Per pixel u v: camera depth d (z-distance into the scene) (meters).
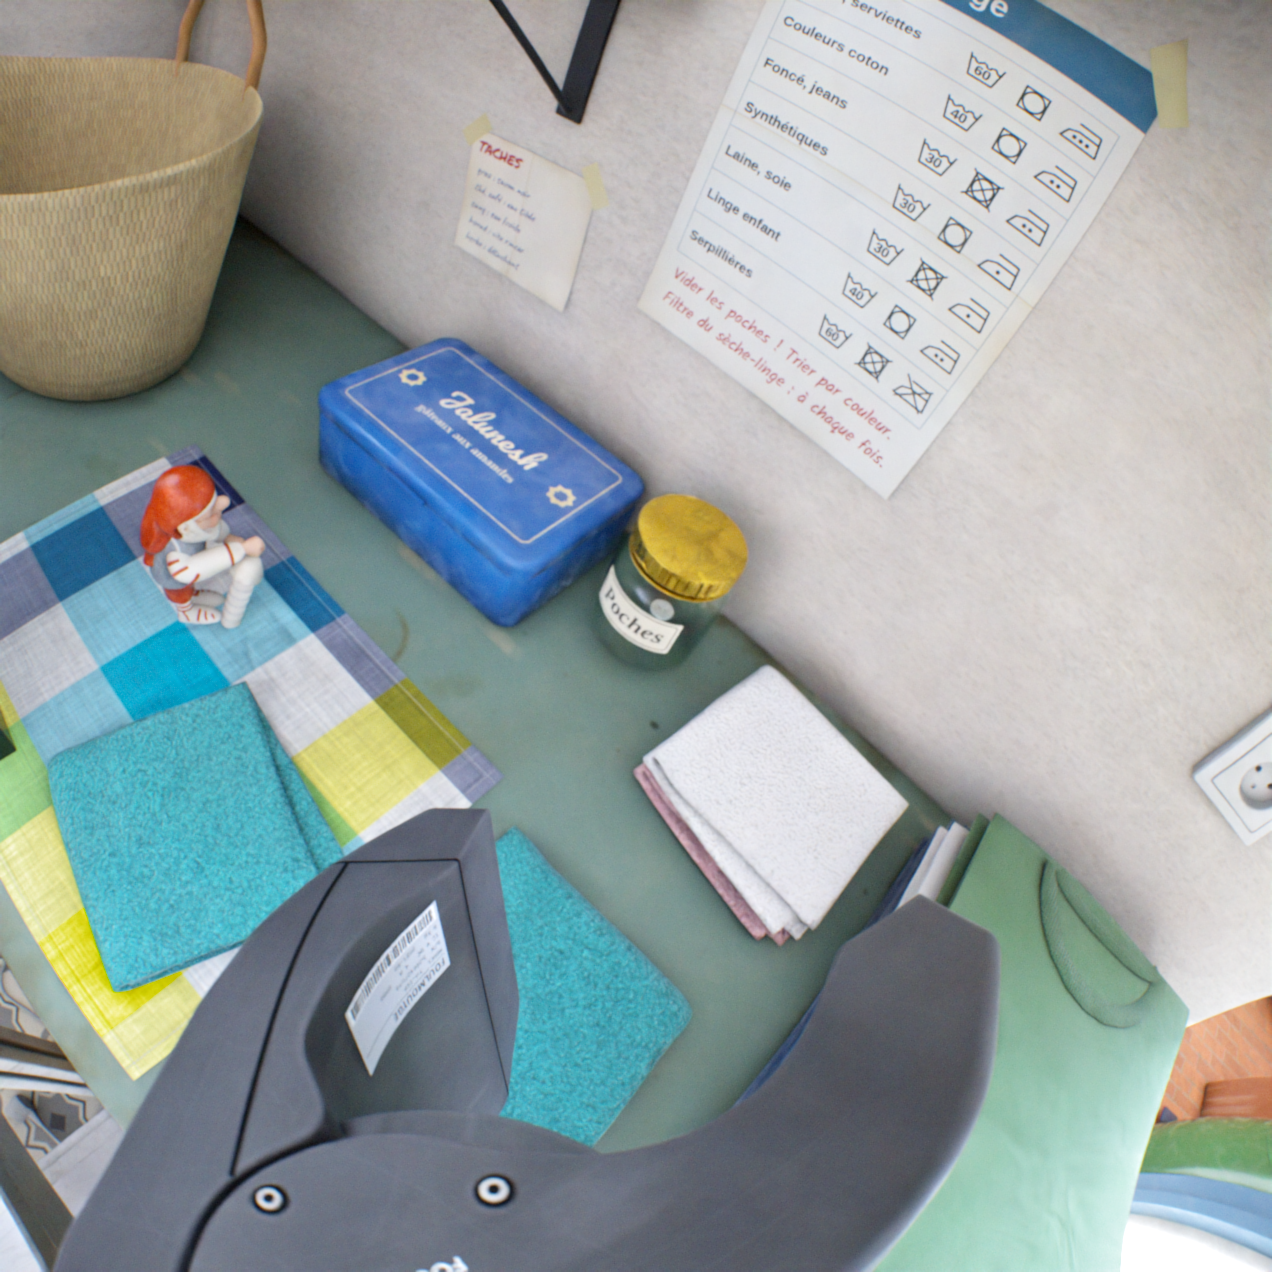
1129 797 0.415
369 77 0.513
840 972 0.091
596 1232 0.056
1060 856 0.475
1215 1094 1.295
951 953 0.096
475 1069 0.131
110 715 0.383
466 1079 0.128
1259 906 0.360
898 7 0.271
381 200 0.584
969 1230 0.253
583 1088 0.330
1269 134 0.196
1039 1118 0.299
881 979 0.090
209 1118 0.065
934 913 0.106
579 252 0.487
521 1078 0.326
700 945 0.415
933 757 0.514
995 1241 0.249
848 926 0.448
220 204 0.430
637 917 0.415
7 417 0.477
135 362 0.490
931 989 0.088
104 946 0.300
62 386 0.483
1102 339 0.307
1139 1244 0.884
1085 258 0.291
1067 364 0.327
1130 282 0.281
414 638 0.481
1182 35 0.198
